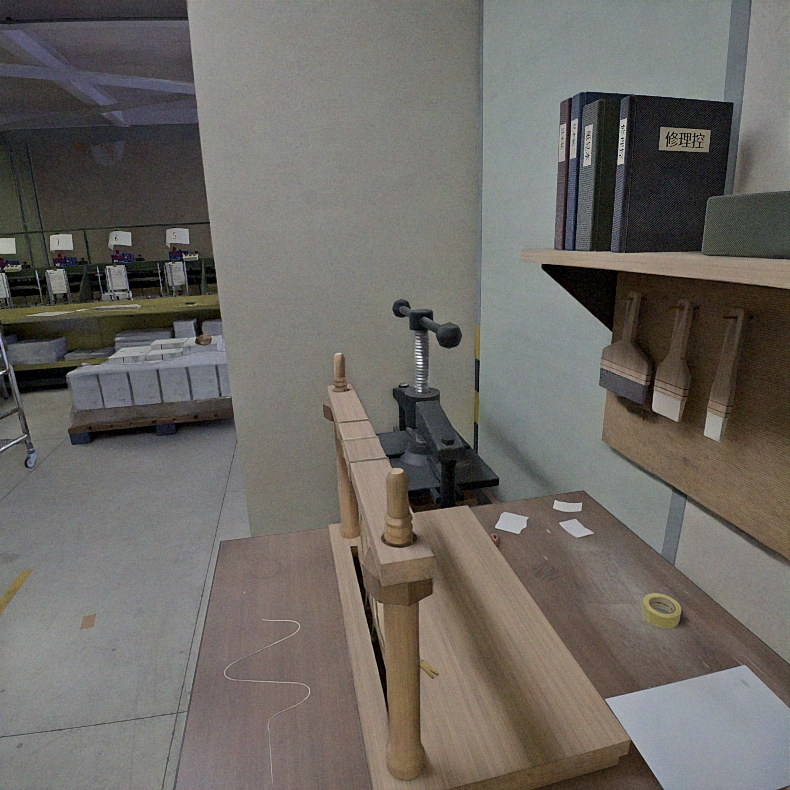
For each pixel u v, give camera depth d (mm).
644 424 814
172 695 1500
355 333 1507
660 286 748
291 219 1378
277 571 815
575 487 1081
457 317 1558
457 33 1324
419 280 1501
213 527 2432
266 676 612
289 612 722
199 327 5356
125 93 5184
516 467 1379
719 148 585
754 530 616
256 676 612
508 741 476
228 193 1326
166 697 1493
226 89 1253
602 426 963
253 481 1576
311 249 1412
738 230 464
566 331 1062
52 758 1290
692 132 572
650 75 739
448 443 1061
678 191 590
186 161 6144
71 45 3826
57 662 1621
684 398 682
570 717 498
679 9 665
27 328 4998
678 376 687
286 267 1412
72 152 5849
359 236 1428
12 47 3310
